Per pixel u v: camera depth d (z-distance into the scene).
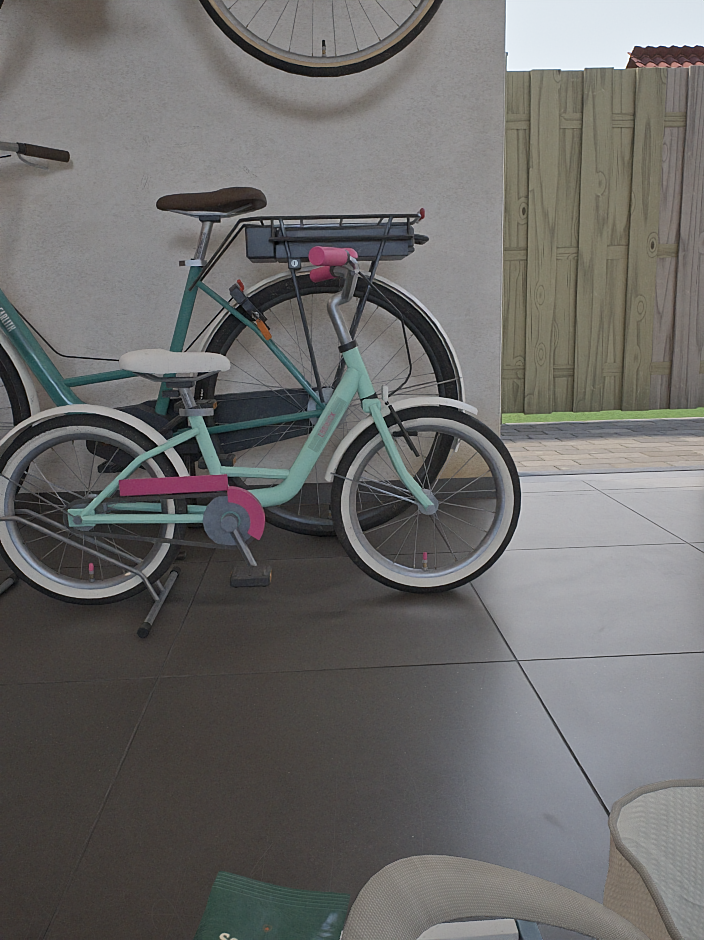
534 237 3.856
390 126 2.170
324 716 1.099
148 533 2.091
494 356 2.316
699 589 1.564
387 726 1.067
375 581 1.661
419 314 1.905
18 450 1.467
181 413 1.470
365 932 0.212
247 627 1.427
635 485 2.526
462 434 1.519
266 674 1.235
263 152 2.166
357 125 2.165
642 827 0.405
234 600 1.568
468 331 2.297
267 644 1.350
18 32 2.073
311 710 1.117
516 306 3.939
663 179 3.851
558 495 2.413
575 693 1.147
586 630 1.375
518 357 3.992
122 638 1.391
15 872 0.799
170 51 2.102
